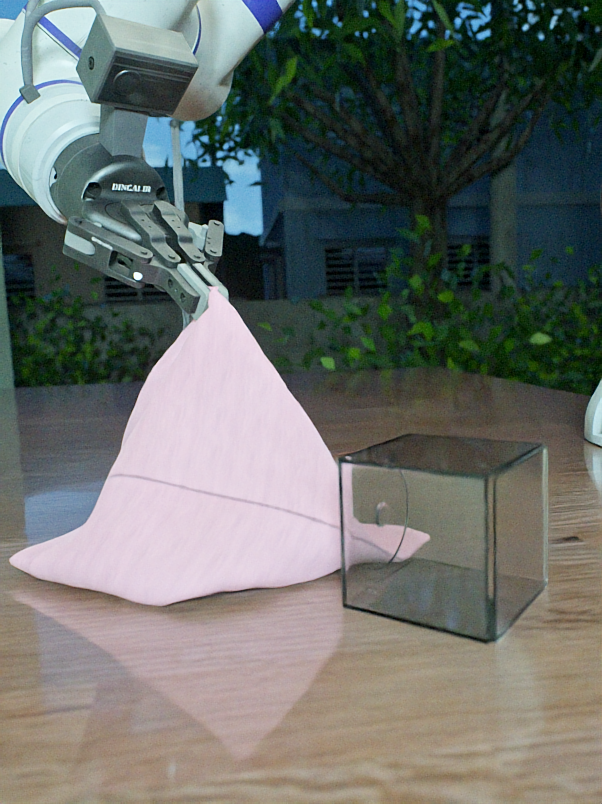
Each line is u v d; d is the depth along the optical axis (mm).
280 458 391
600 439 699
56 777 222
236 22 664
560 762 220
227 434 399
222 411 406
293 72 3009
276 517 367
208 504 373
